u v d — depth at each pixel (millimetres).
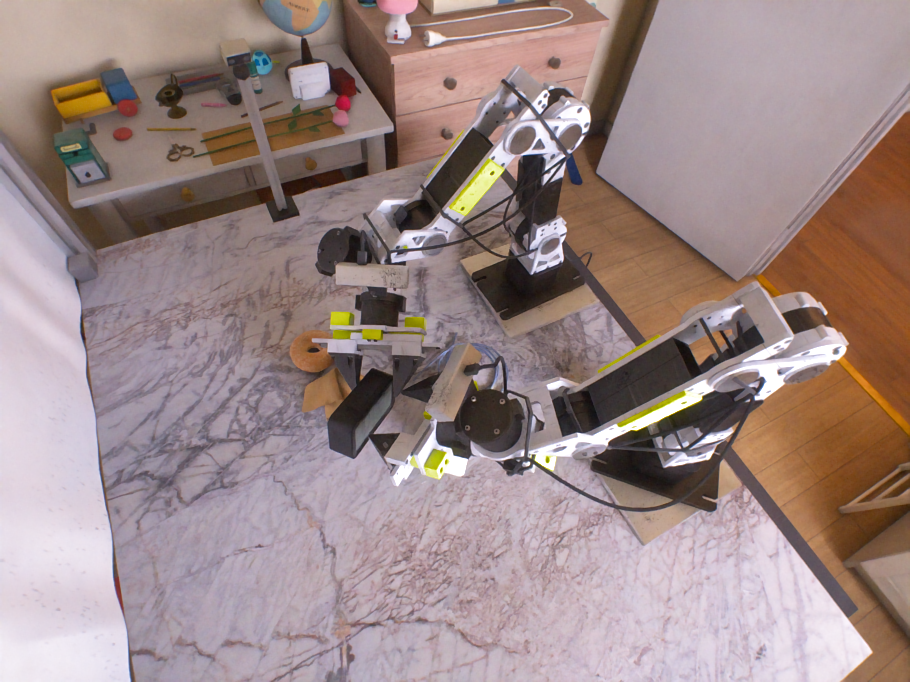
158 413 804
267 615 661
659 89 1870
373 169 1491
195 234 1019
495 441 504
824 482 1585
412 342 696
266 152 939
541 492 780
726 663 667
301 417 819
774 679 660
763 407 1723
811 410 1730
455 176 651
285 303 941
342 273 597
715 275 2050
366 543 721
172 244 1001
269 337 898
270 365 867
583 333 953
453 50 1331
